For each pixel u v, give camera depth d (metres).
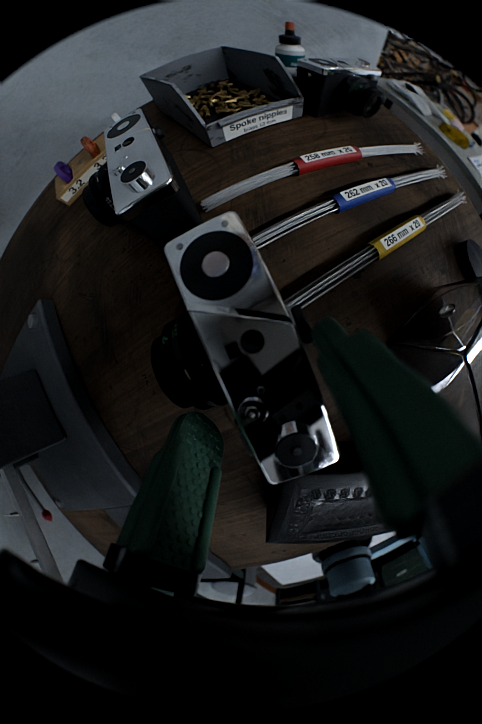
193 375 0.084
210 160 0.129
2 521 0.101
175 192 0.077
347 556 0.254
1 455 0.076
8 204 0.125
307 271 0.132
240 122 0.102
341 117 0.102
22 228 0.167
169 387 0.092
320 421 0.071
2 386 0.102
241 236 0.067
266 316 0.070
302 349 0.069
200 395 0.091
